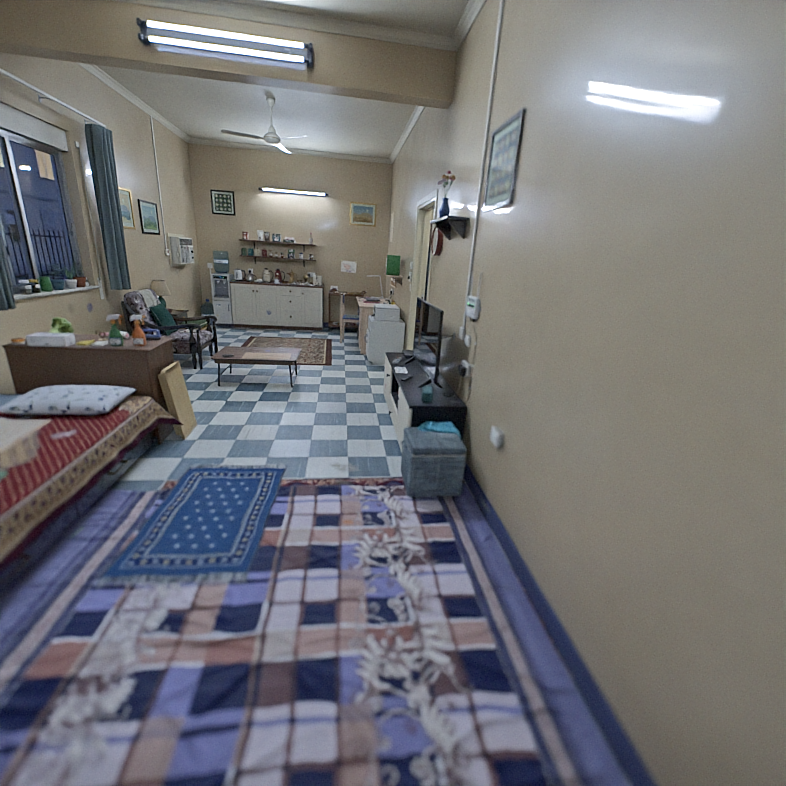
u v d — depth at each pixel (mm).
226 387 4404
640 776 1187
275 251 7677
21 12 2863
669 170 1134
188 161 6973
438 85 3355
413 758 1250
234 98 4883
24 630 1569
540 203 1868
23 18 2875
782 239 841
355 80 3265
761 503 873
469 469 2806
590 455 1467
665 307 1140
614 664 1322
